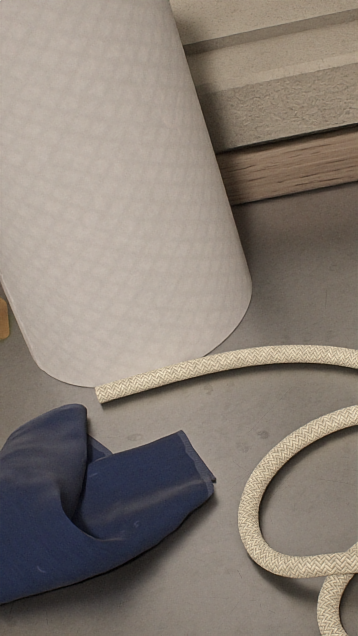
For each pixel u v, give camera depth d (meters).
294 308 0.730
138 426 0.690
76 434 0.677
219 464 0.654
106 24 0.612
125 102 0.633
